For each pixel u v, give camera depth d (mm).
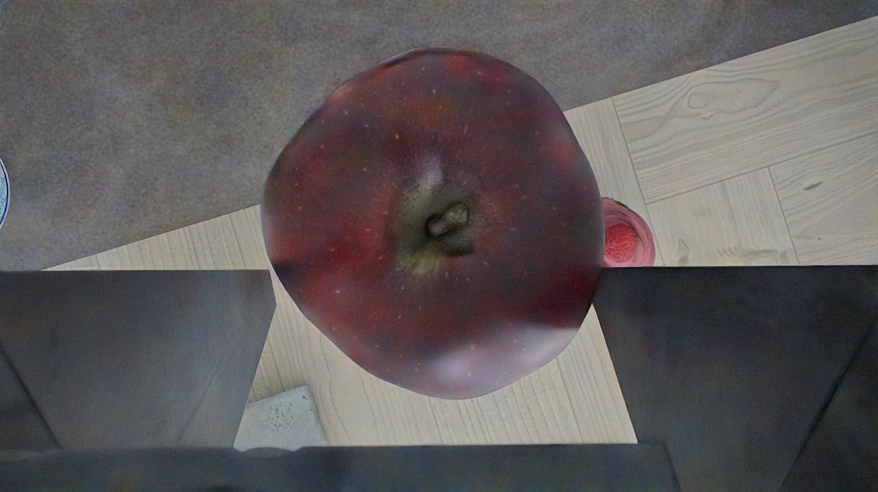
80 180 399
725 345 83
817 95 423
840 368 60
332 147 121
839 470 61
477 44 413
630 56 417
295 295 129
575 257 121
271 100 406
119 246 399
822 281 62
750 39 421
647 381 114
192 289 100
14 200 397
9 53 399
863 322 57
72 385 67
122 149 401
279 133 405
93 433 71
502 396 409
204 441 104
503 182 120
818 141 422
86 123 400
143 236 400
